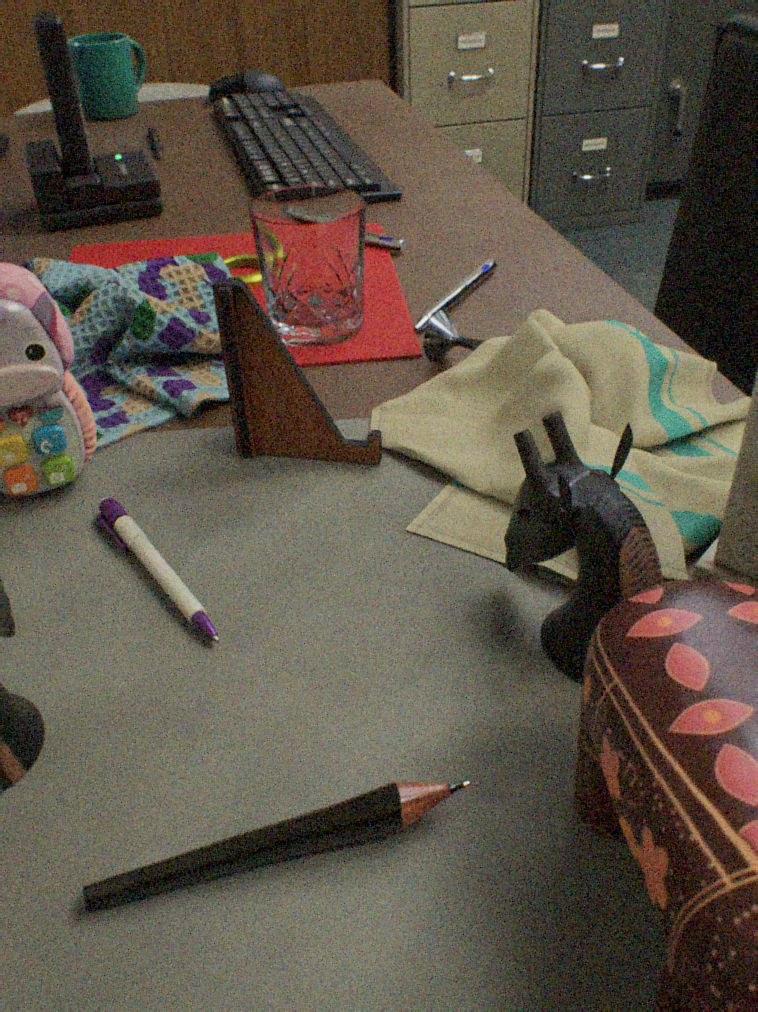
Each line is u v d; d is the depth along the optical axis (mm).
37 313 486
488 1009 309
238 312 525
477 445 570
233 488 554
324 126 1134
